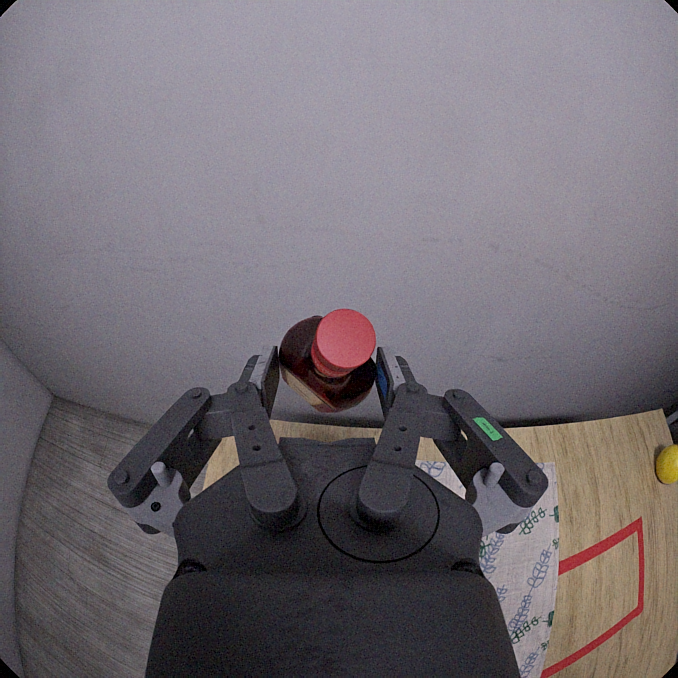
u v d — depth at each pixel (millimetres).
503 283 416
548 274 389
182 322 521
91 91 167
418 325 503
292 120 254
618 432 307
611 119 170
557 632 130
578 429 316
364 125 258
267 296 464
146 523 64
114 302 479
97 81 159
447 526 59
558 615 148
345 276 428
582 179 254
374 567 50
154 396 808
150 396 812
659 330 454
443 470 287
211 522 58
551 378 633
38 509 629
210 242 382
